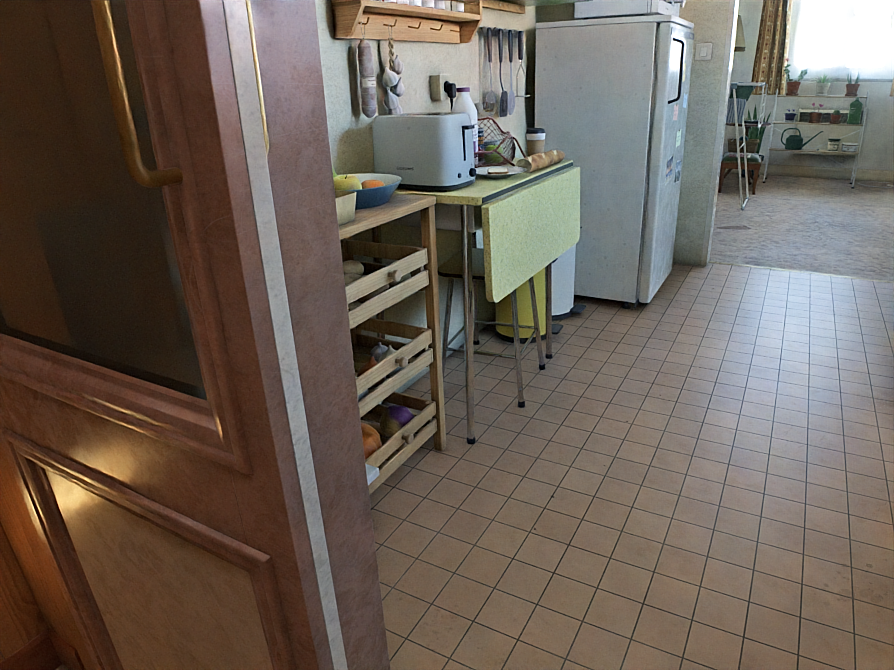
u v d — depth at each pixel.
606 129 2.532
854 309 2.705
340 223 1.257
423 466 1.737
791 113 5.588
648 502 1.551
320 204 0.528
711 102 3.056
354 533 0.660
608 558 1.377
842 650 1.115
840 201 4.889
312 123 0.502
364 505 0.669
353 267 1.601
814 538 1.397
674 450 1.758
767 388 2.070
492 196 1.553
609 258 2.733
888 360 2.224
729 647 1.141
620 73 2.423
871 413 1.889
